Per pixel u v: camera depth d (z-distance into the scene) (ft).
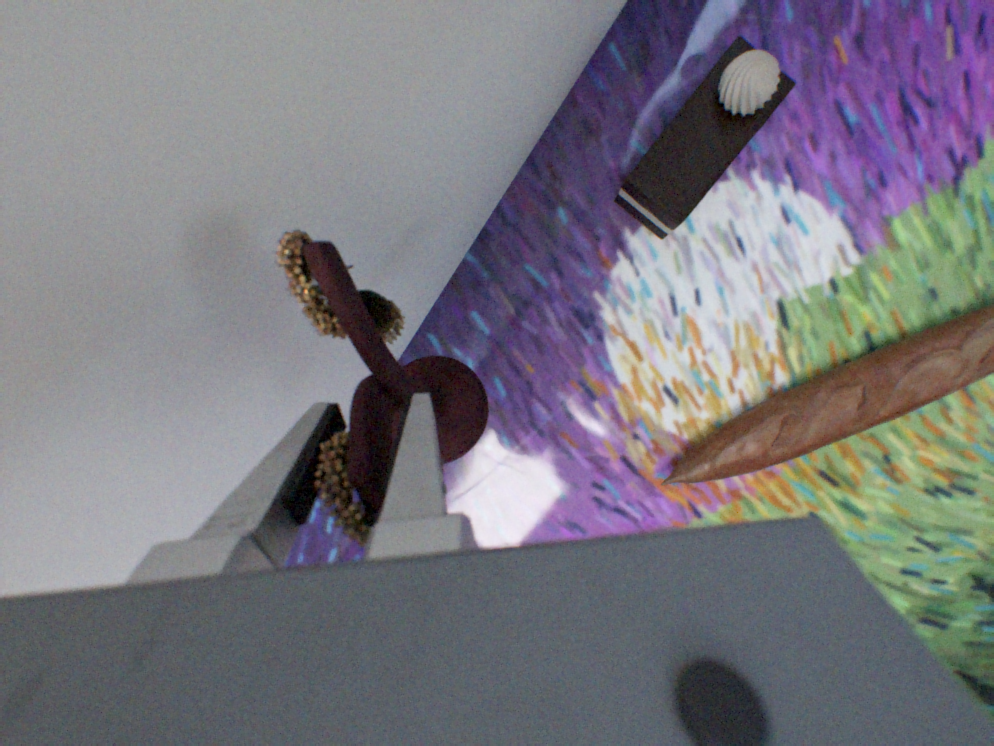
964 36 0.962
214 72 0.272
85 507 0.406
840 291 1.032
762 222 1.024
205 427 0.504
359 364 0.855
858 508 1.084
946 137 0.985
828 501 1.086
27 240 0.238
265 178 0.360
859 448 1.069
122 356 0.340
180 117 0.270
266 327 0.492
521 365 1.087
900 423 1.058
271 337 0.514
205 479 0.580
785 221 1.021
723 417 1.077
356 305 0.325
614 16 0.971
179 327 0.375
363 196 0.507
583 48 0.911
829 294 1.034
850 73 0.981
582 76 1.009
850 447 1.069
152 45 0.235
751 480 1.090
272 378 0.576
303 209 0.426
